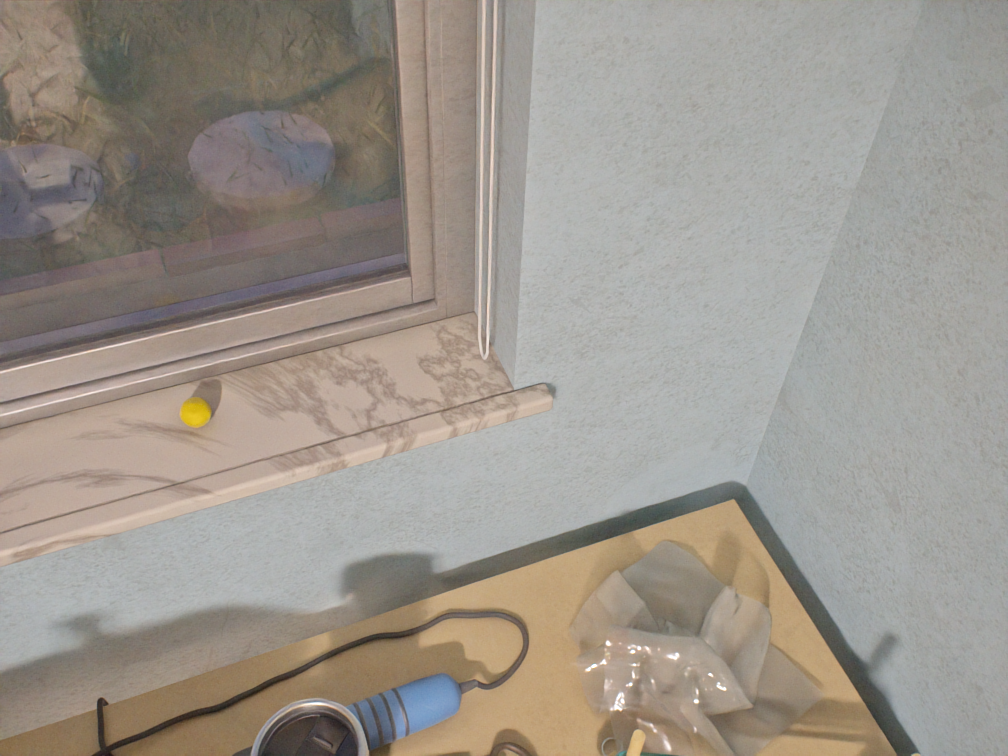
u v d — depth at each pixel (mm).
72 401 846
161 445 834
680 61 689
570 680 964
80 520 785
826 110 776
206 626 979
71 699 984
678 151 749
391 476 913
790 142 786
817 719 948
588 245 786
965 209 745
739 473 1155
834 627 1077
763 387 1037
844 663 1077
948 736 935
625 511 1123
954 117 733
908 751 1005
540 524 1075
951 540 857
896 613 962
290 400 868
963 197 744
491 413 866
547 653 980
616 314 862
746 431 1091
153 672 1003
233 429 846
